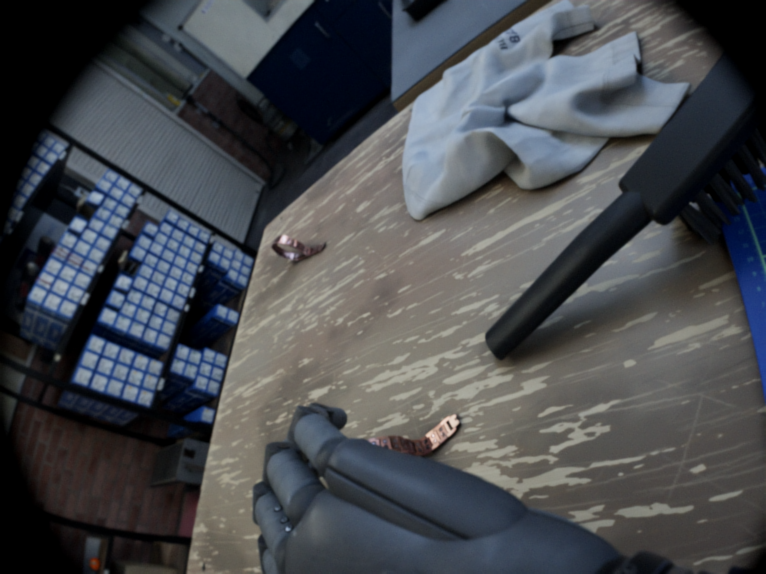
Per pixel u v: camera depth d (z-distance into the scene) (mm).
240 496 418
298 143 3937
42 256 1631
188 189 3253
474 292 317
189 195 3240
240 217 3662
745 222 194
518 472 230
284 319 530
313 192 673
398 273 399
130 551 1894
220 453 493
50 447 1753
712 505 159
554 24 364
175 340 1956
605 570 78
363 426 336
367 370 365
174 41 3566
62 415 1755
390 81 2716
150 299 1930
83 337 2104
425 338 332
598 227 206
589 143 298
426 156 427
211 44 2354
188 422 1858
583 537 87
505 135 304
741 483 154
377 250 446
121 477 2018
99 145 2634
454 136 342
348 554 100
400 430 306
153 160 3034
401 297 379
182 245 2197
